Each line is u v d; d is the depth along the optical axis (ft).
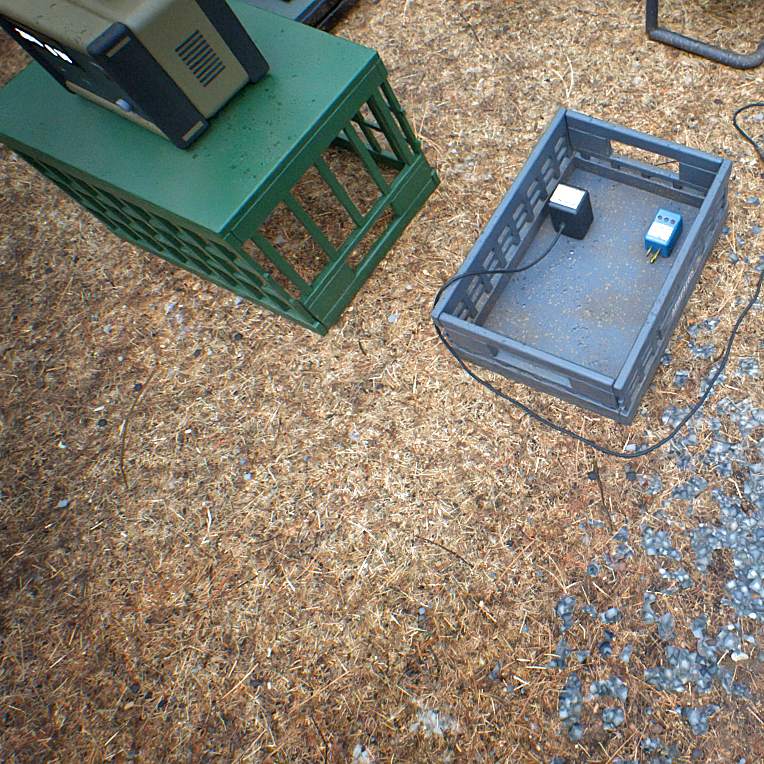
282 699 2.737
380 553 2.955
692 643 2.763
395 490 3.064
